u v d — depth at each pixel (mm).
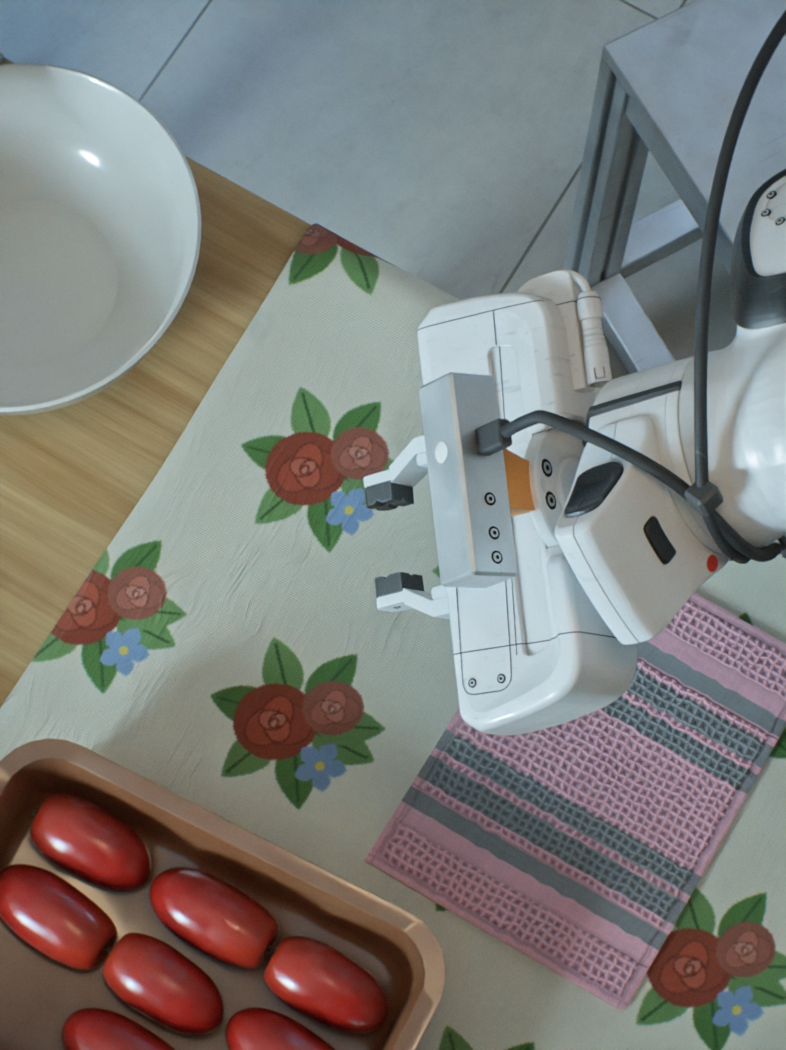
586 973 1610
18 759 1592
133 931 1614
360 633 1676
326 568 1689
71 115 1718
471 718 1140
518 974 1612
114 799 1613
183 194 1674
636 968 1611
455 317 1171
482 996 1608
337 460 1710
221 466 1709
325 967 1566
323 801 1644
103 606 1681
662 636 1673
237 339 1736
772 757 1653
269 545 1693
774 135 1975
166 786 1646
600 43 2633
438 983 1553
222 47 2630
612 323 2394
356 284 1742
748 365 1058
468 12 2642
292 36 2633
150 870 1607
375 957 1610
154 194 1717
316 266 1746
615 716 1658
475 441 1091
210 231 1759
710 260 1036
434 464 1099
